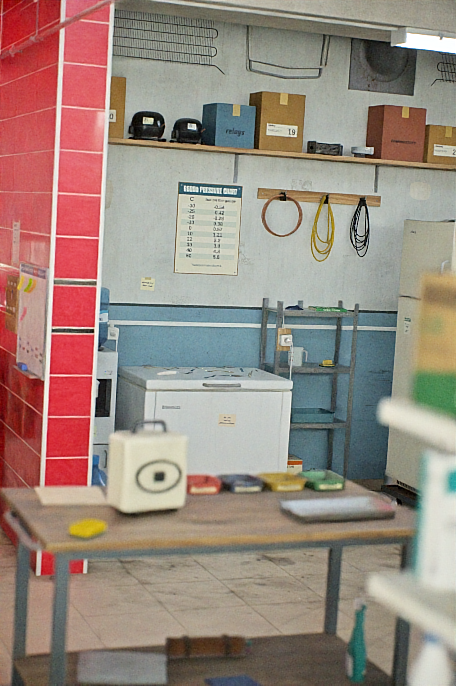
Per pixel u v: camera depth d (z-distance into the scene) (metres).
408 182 8.218
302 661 4.246
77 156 5.868
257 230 7.866
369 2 6.323
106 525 3.728
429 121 8.221
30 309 6.238
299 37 7.814
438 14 6.474
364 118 8.045
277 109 7.557
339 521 3.948
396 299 8.289
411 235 7.557
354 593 6.059
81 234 5.920
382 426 8.365
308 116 7.901
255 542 3.721
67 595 3.598
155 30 7.471
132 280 7.604
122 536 3.614
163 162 7.587
